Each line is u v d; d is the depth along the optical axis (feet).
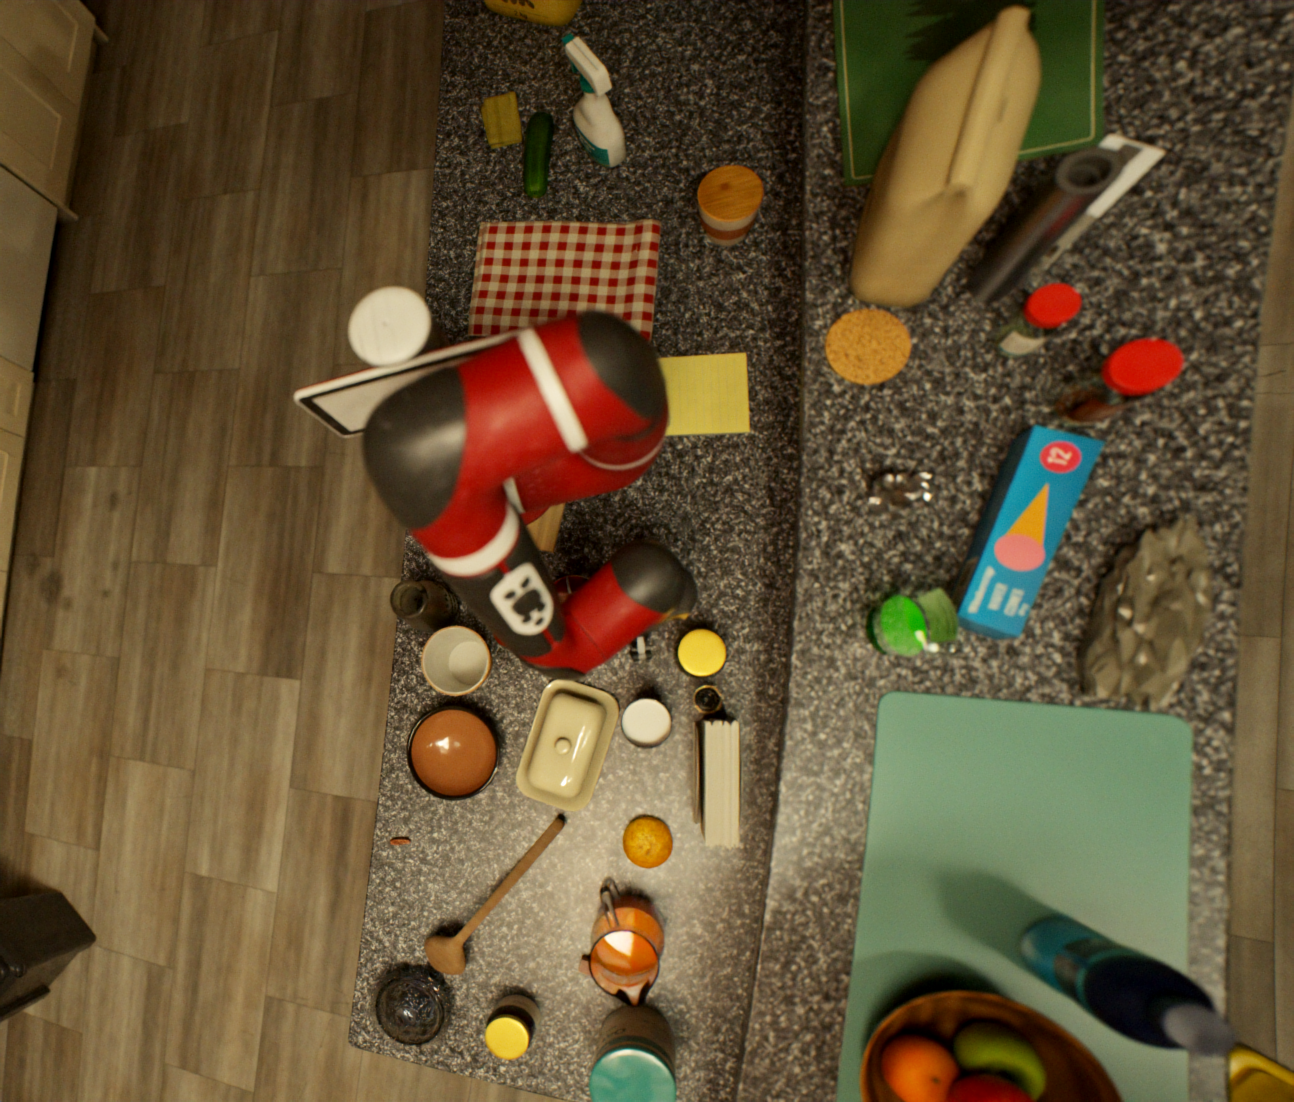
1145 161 2.656
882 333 3.299
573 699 4.211
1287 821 5.118
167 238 9.344
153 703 8.888
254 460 8.639
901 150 2.657
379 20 8.471
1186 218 2.923
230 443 8.772
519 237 4.653
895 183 2.660
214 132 9.217
